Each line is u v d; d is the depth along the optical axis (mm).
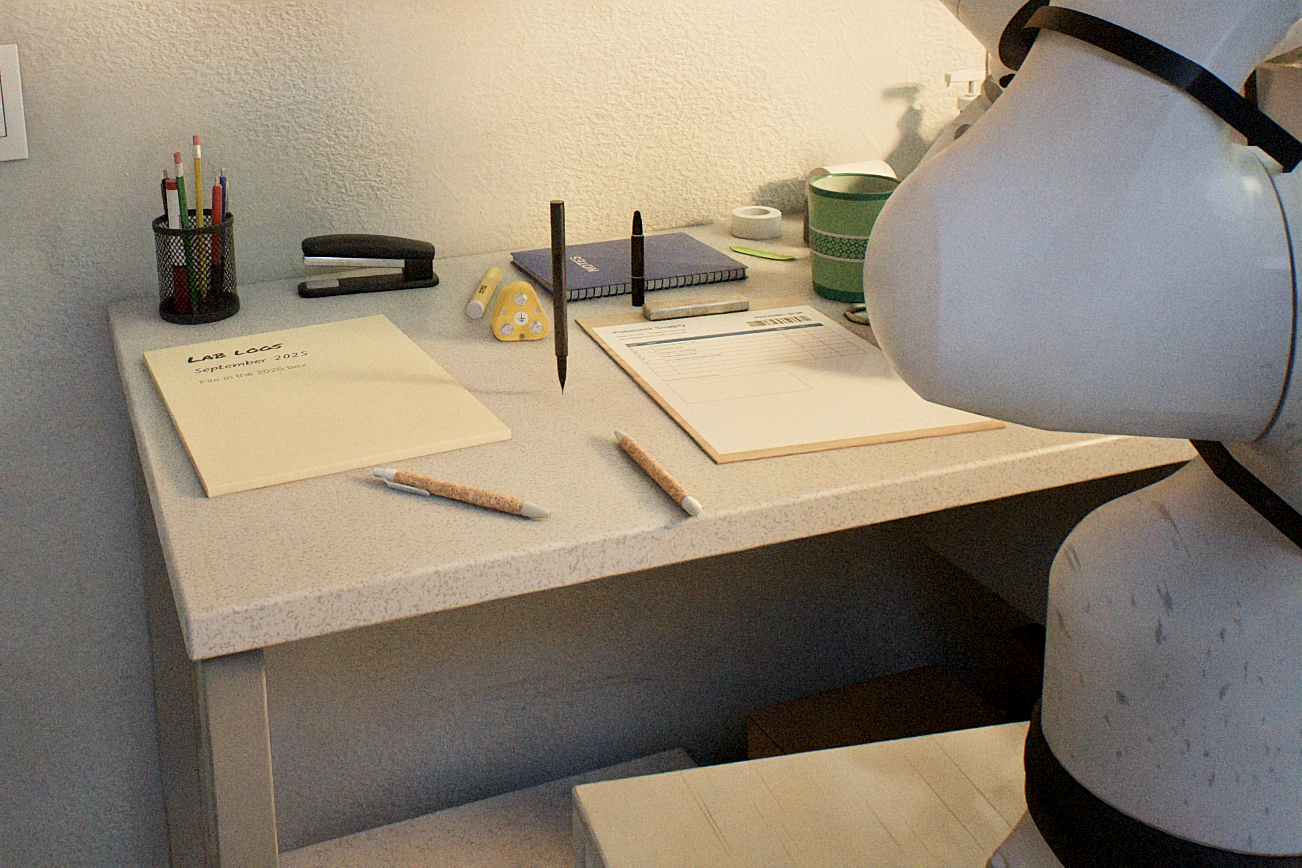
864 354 1103
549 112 1470
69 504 1400
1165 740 473
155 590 1369
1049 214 454
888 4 1564
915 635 1751
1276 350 431
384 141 1423
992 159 475
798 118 1559
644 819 694
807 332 1162
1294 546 452
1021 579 1415
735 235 1487
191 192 1375
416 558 816
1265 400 439
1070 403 460
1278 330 430
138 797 1484
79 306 1365
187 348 1190
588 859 698
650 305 1221
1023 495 1399
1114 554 498
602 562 836
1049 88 472
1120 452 938
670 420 1000
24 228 1335
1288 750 456
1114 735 488
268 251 1410
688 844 675
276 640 784
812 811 693
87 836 1476
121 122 1342
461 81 1435
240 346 1187
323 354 1156
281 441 979
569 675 1613
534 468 931
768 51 1531
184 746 1411
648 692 1649
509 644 1581
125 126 1344
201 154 1371
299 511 885
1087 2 472
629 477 910
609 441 969
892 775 717
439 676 1563
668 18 1489
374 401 1045
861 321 1183
